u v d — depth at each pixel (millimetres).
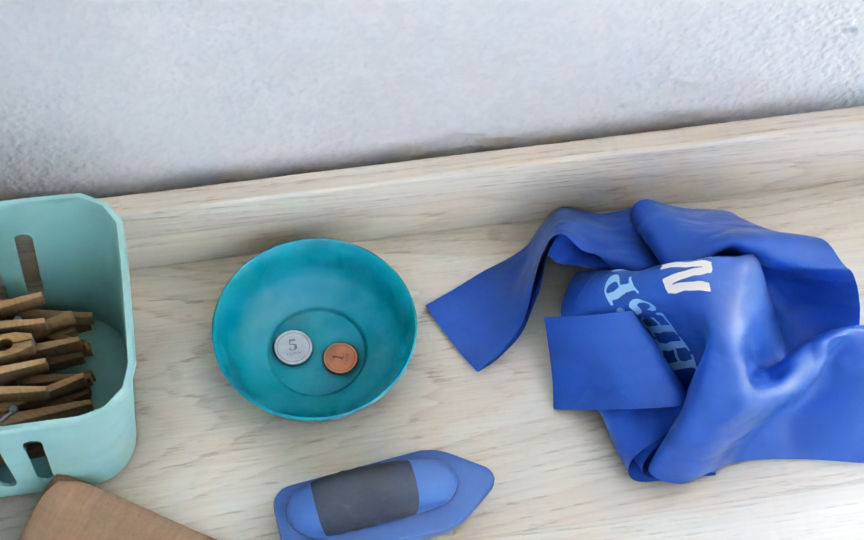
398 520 885
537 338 965
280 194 938
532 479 924
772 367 913
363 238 990
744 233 914
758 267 901
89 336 957
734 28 912
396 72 899
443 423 939
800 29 922
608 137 960
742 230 918
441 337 964
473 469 899
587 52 910
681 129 963
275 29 852
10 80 855
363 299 963
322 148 951
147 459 926
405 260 988
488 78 917
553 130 971
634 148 956
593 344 922
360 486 866
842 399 924
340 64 886
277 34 856
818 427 928
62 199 874
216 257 984
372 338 955
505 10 867
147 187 958
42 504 888
